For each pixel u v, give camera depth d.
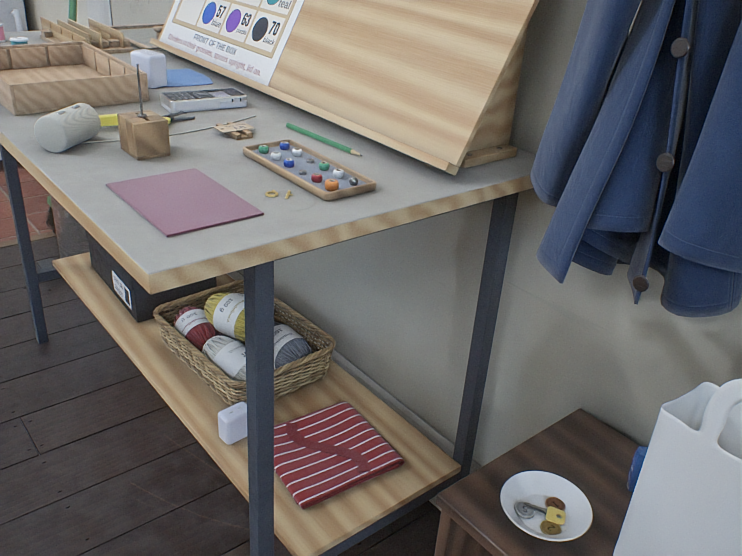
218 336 1.333
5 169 1.582
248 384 0.827
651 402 0.964
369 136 0.952
